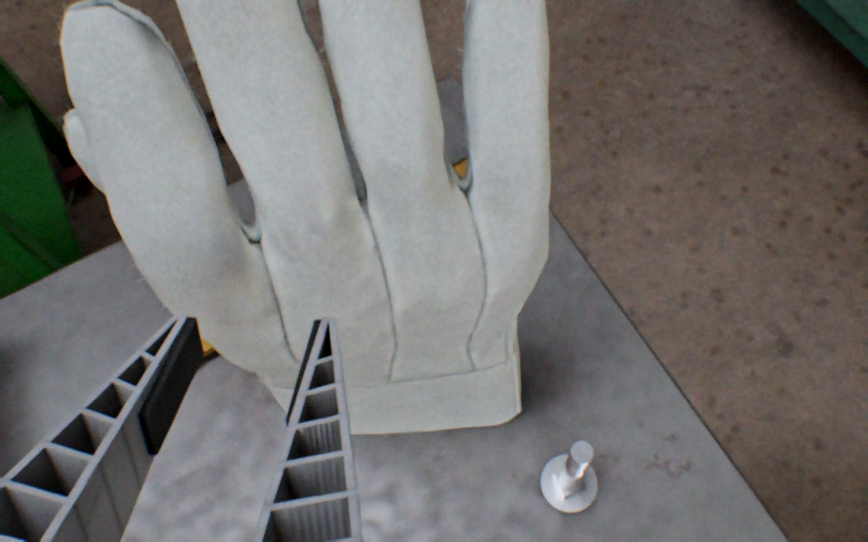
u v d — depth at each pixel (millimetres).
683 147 1374
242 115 176
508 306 246
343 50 174
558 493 341
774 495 1108
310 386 154
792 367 1186
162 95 172
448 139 434
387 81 176
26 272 940
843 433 1137
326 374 162
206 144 184
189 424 374
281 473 131
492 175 200
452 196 204
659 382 364
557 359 373
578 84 1454
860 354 1186
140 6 1641
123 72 167
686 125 1394
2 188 1234
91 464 134
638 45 1482
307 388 152
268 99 174
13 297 414
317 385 162
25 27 1643
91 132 176
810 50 1443
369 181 195
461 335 255
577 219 1330
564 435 357
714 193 1329
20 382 392
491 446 357
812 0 1262
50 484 141
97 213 1420
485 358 288
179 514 356
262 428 370
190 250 189
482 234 213
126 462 145
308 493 137
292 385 289
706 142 1375
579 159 1382
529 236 217
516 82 187
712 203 1321
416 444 361
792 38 1458
